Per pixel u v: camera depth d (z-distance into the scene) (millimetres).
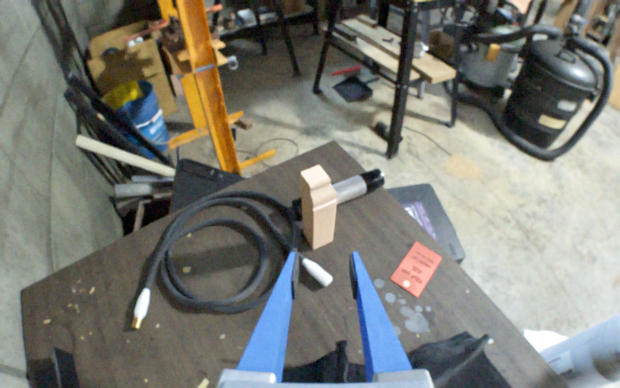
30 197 468
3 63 488
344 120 1821
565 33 2069
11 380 230
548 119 1502
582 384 318
